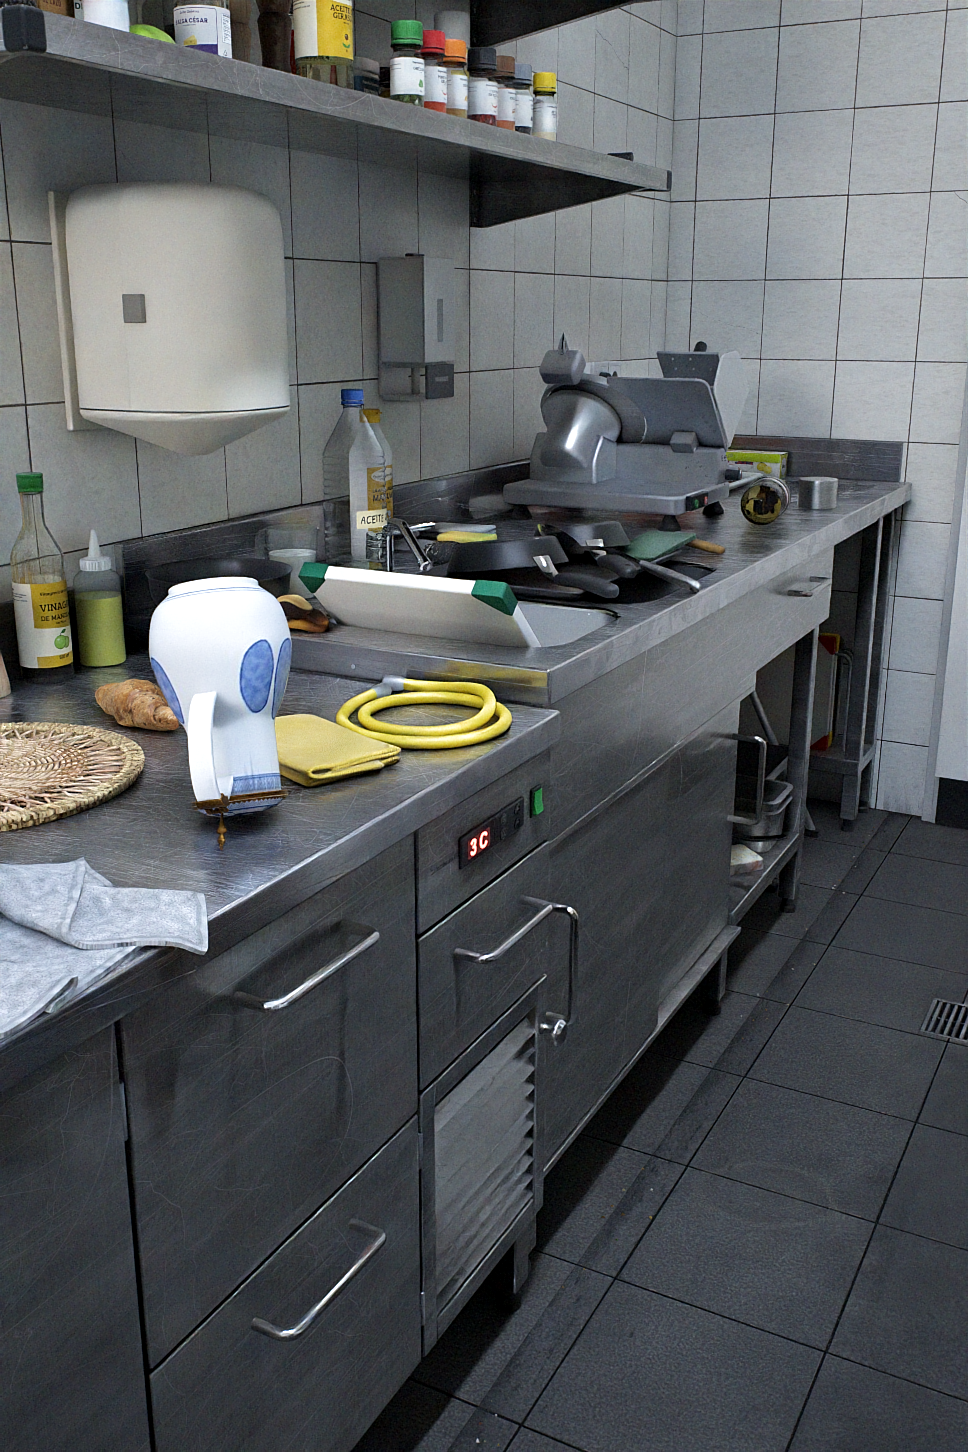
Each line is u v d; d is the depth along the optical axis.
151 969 1.013
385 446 2.357
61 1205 0.978
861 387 3.476
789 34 3.347
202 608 1.213
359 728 1.507
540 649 1.734
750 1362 1.764
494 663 1.668
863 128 3.321
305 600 1.860
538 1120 1.772
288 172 2.155
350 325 2.363
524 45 2.777
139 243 1.666
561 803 1.743
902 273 3.361
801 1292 1.890
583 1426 1.662
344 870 1.238
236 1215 1.179
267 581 1.844
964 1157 2.194
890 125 3.290
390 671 1.743
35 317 1.739
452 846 1.448
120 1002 0.987
